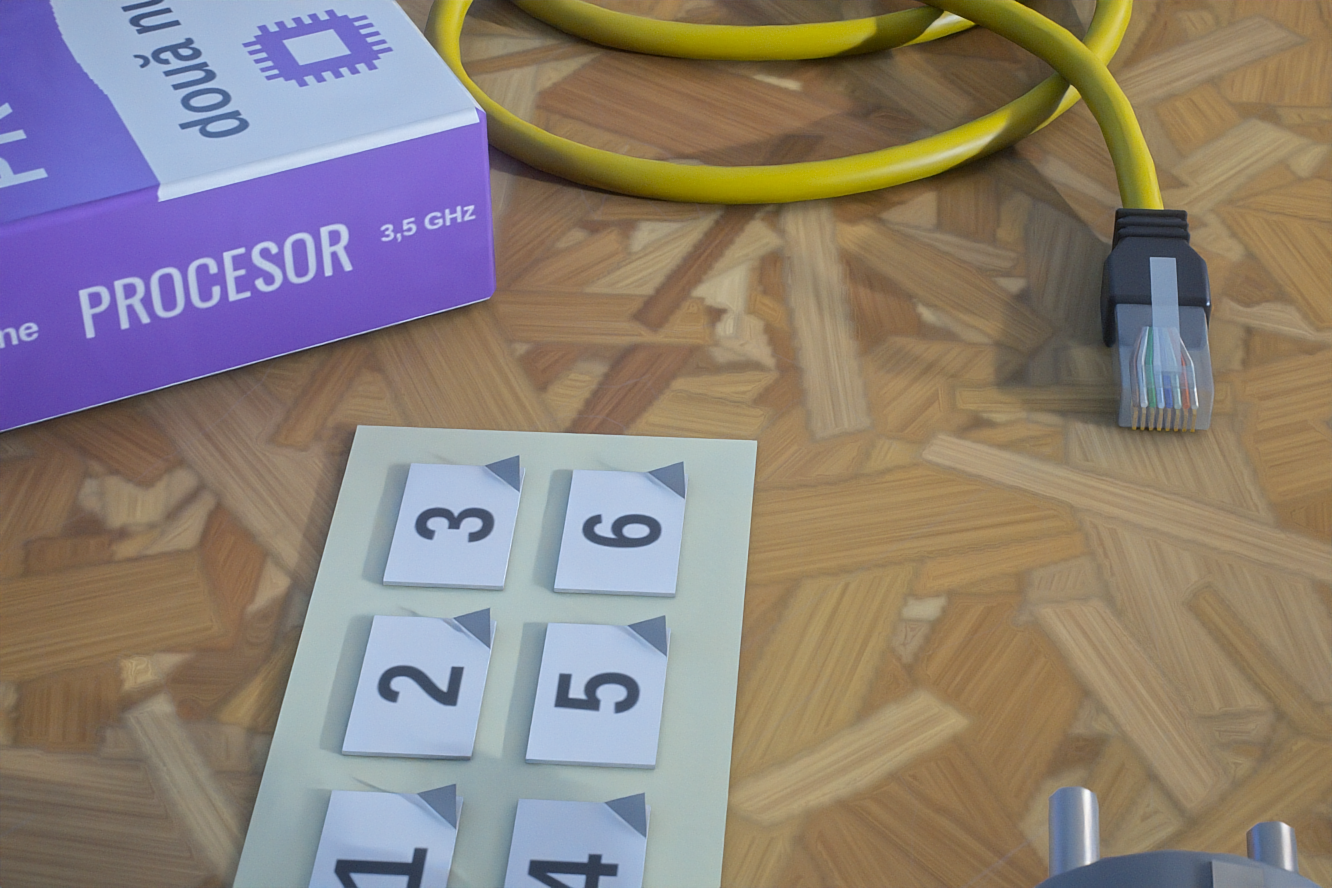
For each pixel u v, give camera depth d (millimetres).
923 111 410
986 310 371
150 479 345
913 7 434
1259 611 323
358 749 305
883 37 421
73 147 348
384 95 357
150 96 357
